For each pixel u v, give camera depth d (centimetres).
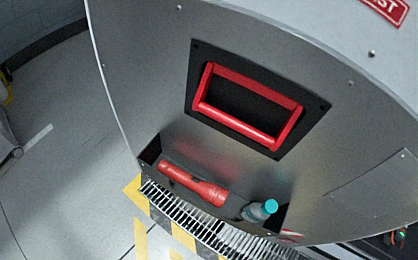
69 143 75.5
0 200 43.8
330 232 32.7
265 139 19.7
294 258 58.9
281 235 49.0
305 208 29.7
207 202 37.2
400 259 48.9
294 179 25.1
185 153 36.7
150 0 16.1
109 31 22.4
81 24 139.1
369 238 63.0
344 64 11.7
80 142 77.4
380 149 14.0
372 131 13.6
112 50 25.2
